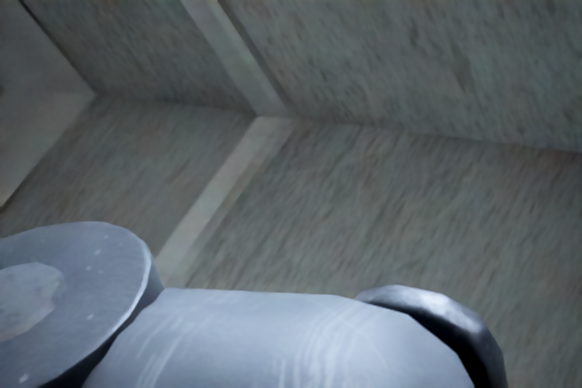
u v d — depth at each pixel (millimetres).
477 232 743
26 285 55
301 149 929
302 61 871
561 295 664
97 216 1021
